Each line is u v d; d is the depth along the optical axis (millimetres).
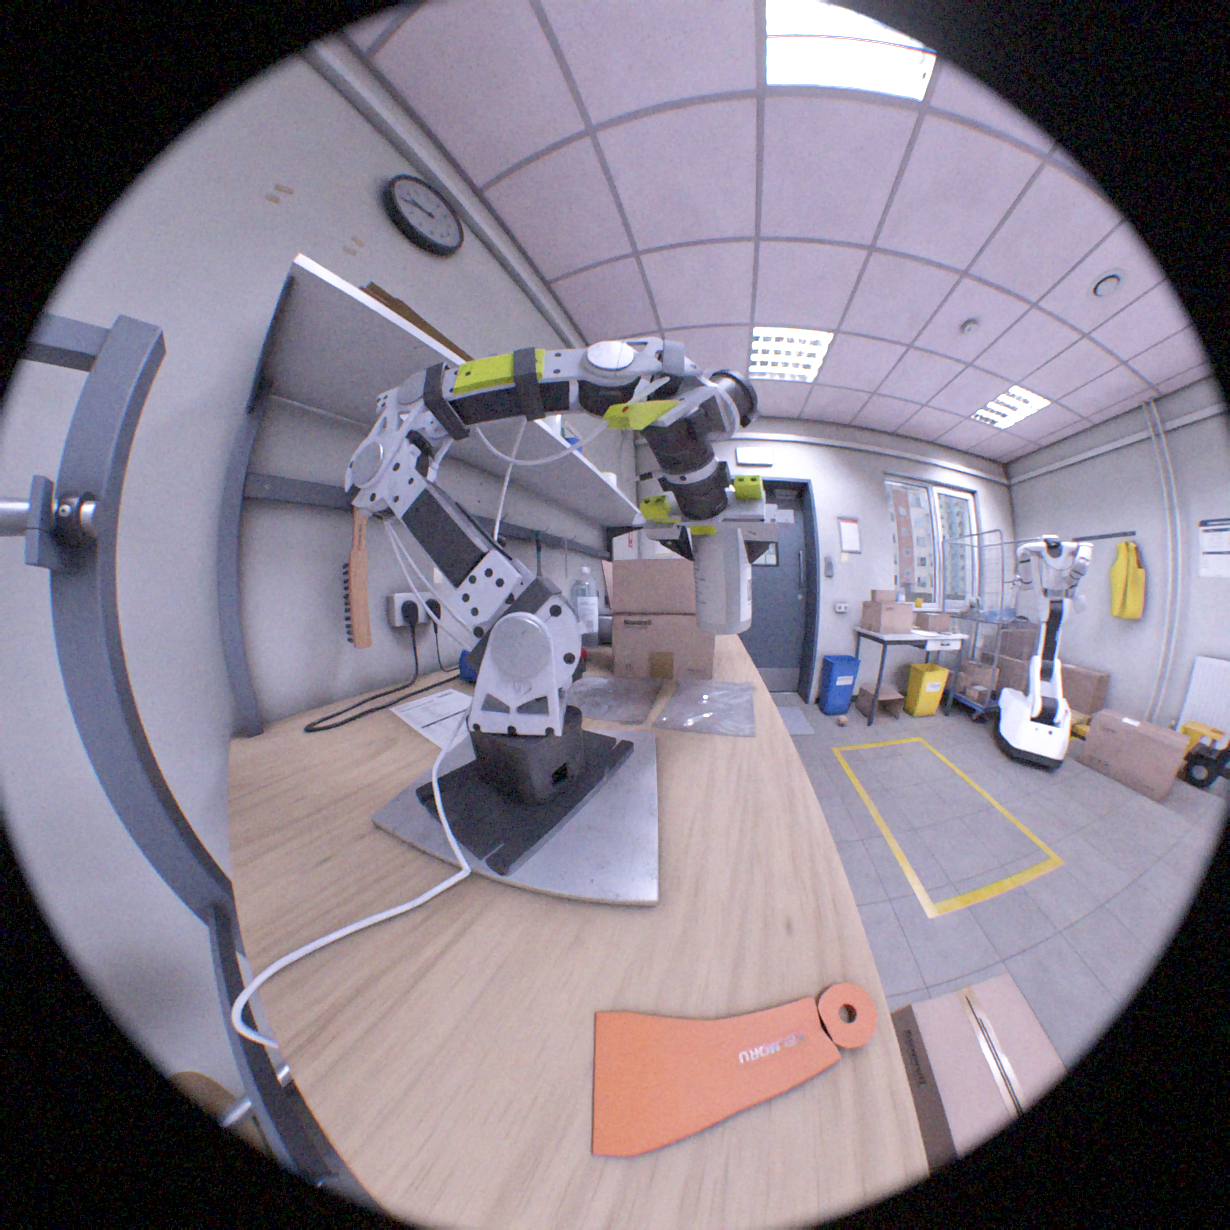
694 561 379
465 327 471
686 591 550
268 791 96
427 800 170
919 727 1182
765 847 138
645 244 507
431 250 221
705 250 500
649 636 584
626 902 105
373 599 434
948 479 1264
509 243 428
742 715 380
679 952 70
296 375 131
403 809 153
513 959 62
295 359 108
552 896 111
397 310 144
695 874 127
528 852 136
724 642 934
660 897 111
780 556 2379
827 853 111
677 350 169
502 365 162
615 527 1693
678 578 551
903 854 427
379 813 137
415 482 171
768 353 1160
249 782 88
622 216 362
